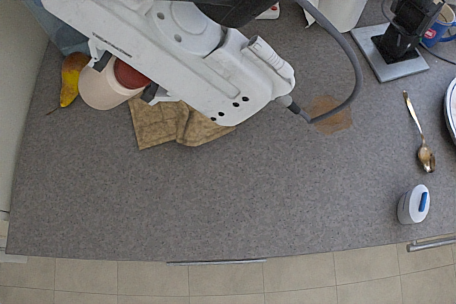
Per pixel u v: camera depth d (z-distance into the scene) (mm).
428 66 642
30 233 500
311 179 550
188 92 259
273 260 1344
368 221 522
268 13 672
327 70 638
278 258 1347
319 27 683
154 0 186
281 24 683
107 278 1293
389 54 637
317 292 1290
